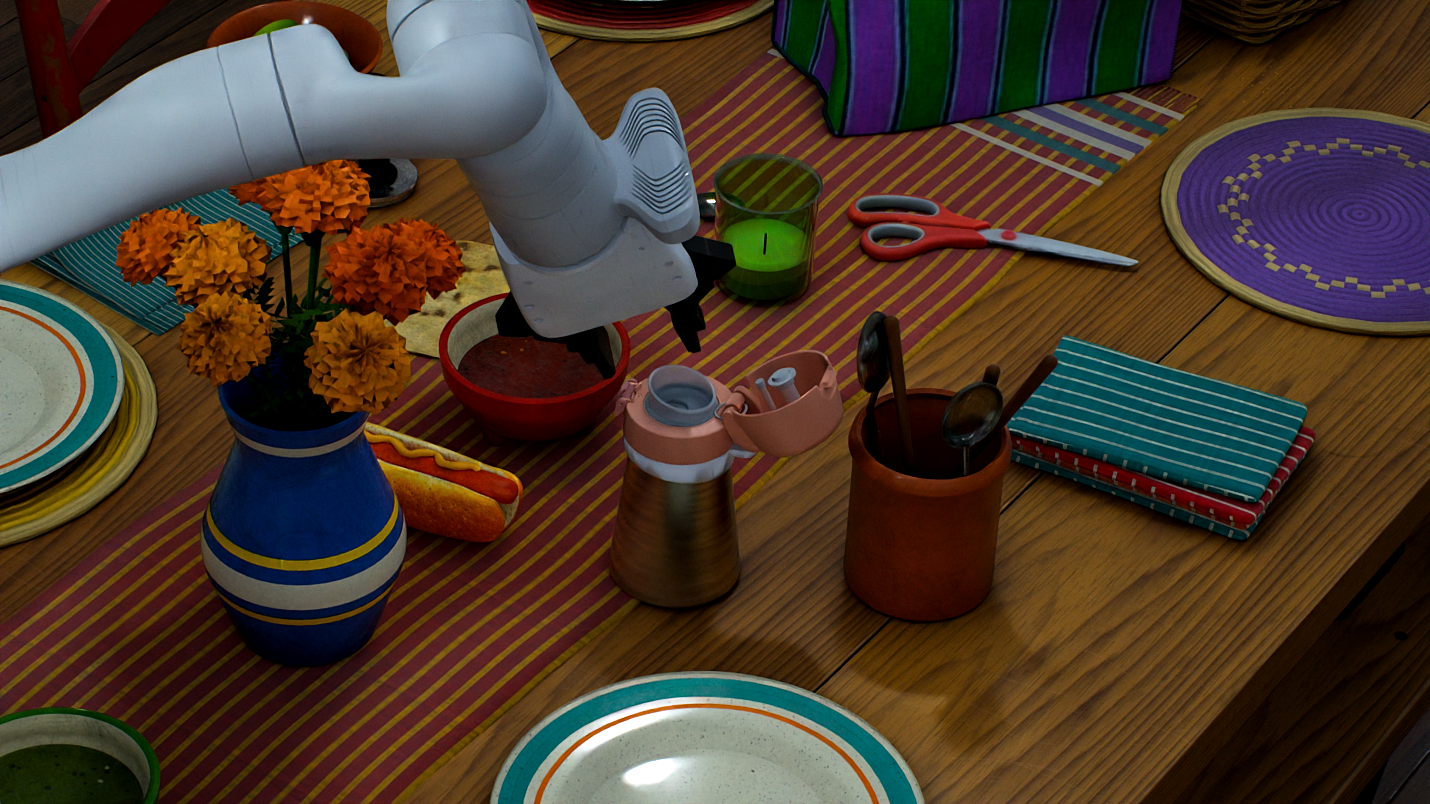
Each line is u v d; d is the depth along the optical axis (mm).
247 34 2761
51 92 3060
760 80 2801
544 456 2415
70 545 2324
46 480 2366
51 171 1823
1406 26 2910
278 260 2586
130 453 2393
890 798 2121
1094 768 2196
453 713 2208
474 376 2420
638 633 2278
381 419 2439
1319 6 2906
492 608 2288
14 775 2091
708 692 2188
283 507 2157
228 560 2182
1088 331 2557
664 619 2290
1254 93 2820
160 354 2491
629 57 2824
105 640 2248
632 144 1965
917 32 2697
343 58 1807
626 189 1952
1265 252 2634
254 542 2169
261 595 2178
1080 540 2370
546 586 2307
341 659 2240
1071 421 2422
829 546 2355
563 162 1892
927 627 2294
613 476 2400
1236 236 2650
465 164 1890
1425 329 2566
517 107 1800
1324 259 2631
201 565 2310
